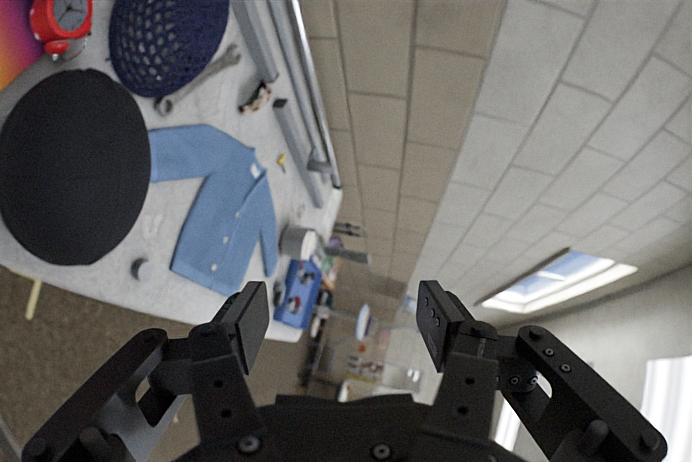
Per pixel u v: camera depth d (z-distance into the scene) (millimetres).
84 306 805
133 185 206
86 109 148
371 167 1263
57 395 643
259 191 646
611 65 477
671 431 833
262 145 622
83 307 800
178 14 210
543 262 1661
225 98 450
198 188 450
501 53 596
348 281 3629
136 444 51
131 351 64
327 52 745
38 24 103
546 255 1562
